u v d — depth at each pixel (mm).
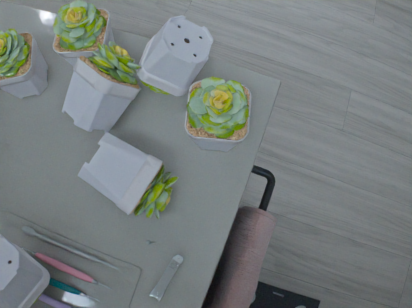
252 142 429
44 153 419
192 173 416
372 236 1123
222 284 500
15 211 396
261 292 1046
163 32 354
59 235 390
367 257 1102
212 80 349
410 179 1185
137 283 377
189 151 424
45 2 1392
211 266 385
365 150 1215
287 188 1170
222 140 357
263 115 439
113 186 337
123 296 372
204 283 379
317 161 1200
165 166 418
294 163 1196
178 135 429
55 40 392
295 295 1044
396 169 1196
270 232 523
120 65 364
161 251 388
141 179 343
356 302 1056
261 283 1055
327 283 1077
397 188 1175
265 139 1219
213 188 411
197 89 351
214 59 462
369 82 1299
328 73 1305
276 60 1315
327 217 1142
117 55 373
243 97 343
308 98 1270
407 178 1186
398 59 1338
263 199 533
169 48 352
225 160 421
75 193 405
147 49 395
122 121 434
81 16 368
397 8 1425
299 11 1391
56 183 408
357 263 1096
